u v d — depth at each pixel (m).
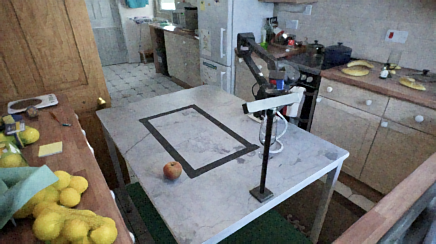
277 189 0.864
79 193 0.760
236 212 0.776
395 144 1.616
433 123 1.409
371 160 1.777
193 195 0.840
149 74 4.760
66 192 0.694
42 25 1.337
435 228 0.602
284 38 2.527
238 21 2.546
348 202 1.900
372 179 1.820
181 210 0.784
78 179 0.740
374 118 1.670
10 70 1.335
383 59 2.025
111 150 1.535
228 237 1.388
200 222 0.744
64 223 0.560
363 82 1.640
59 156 0.927
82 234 0.523
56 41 1.402
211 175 0.930
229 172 0.944
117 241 0.615
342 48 2.045
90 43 1.499
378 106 1.625
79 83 1.567
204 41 2.930
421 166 0.867
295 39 2.656
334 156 1.031
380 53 2.029
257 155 1.039
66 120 1.180
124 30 5.130
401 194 0.750
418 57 1.832
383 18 1.938
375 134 1.699
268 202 0.814
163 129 1.234
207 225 0.734
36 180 0.663
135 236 1.655
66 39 1.425
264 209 0.817
